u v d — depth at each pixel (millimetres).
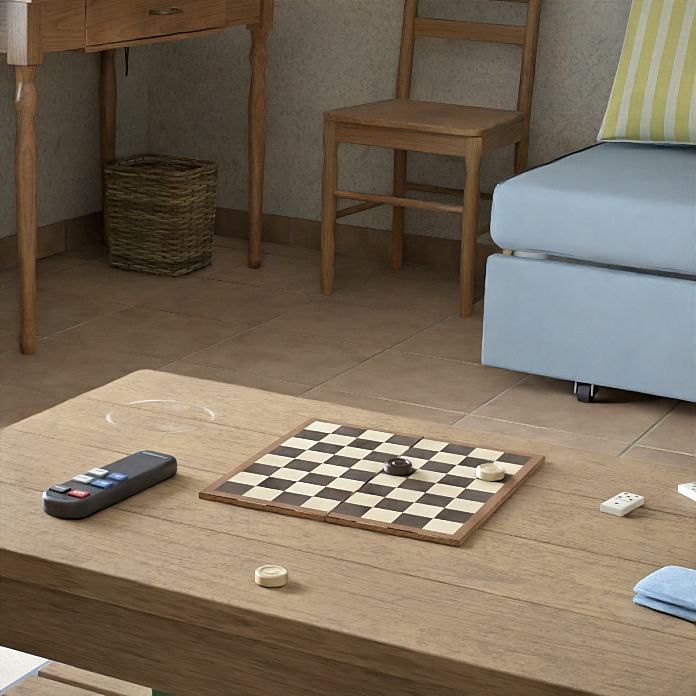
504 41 4407
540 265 3560
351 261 4738
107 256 4700
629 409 3569
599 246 3486
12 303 4193
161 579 1564
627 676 1412
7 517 1691
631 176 3662
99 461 1851
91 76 4735
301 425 1967
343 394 3597
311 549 1642
